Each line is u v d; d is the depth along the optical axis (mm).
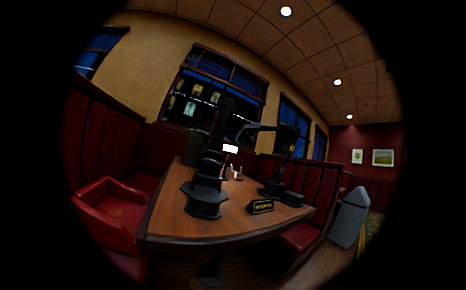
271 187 544
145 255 183
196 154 825
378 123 1570
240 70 1464
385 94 779
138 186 636
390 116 1013
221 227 219
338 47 831
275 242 511
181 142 1154
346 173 1430
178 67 1119
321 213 598
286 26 954
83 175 198
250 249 697
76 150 163
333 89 1715
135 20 687
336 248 523
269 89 1786
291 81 2126
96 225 107
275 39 1254
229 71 1391
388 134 1205
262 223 266
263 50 1564
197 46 1161
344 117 2410
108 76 688
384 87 701
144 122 958
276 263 415
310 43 1054
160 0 609
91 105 229
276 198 498
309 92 2219
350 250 386
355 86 1256
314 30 812
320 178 759
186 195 339
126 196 348
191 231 175
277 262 415
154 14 816
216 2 782
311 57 1298
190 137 831
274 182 558
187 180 497
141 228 121
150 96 989
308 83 1950
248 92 1504
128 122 633
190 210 243
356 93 1381
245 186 670
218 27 1244
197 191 296
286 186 1044
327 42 874
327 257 447
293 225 285
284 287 265
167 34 993
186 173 609
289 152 587
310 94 2272
